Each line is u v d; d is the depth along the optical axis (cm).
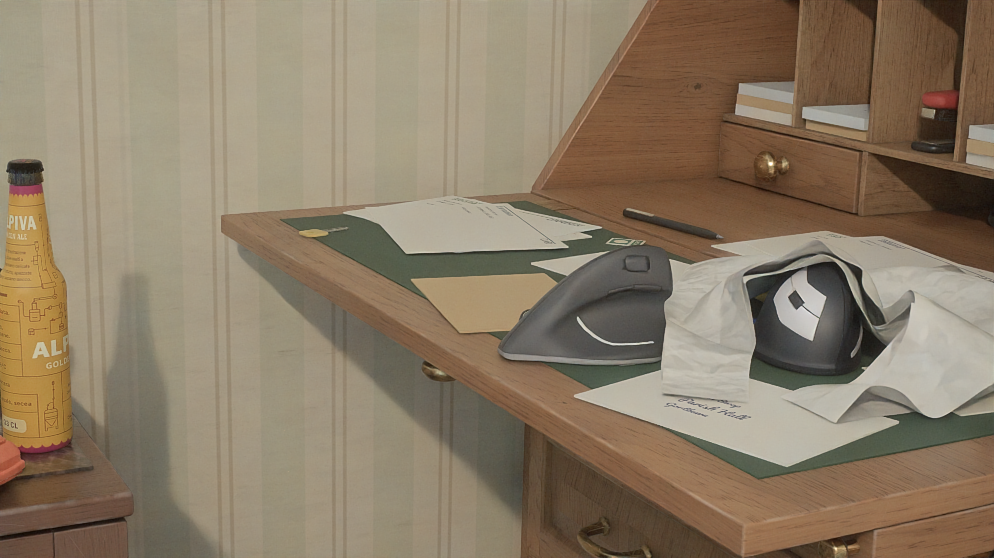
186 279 156.6
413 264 129.3
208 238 156.8
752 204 160.3
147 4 148.5
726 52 173.2
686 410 92.2
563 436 91.3
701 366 99.2
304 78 157.8
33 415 117.4
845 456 85.2
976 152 140.6
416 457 174.1
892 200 156.6
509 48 168.1
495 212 150.8
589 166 168.0
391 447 172.3
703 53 171.8
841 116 157.3
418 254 133.2
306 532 169.6
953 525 82.7
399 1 160.8
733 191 167.7
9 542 108.8
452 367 104.4
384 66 161.6
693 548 145.3
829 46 164.0
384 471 172.5
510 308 115.1
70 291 151.2
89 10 146.1
